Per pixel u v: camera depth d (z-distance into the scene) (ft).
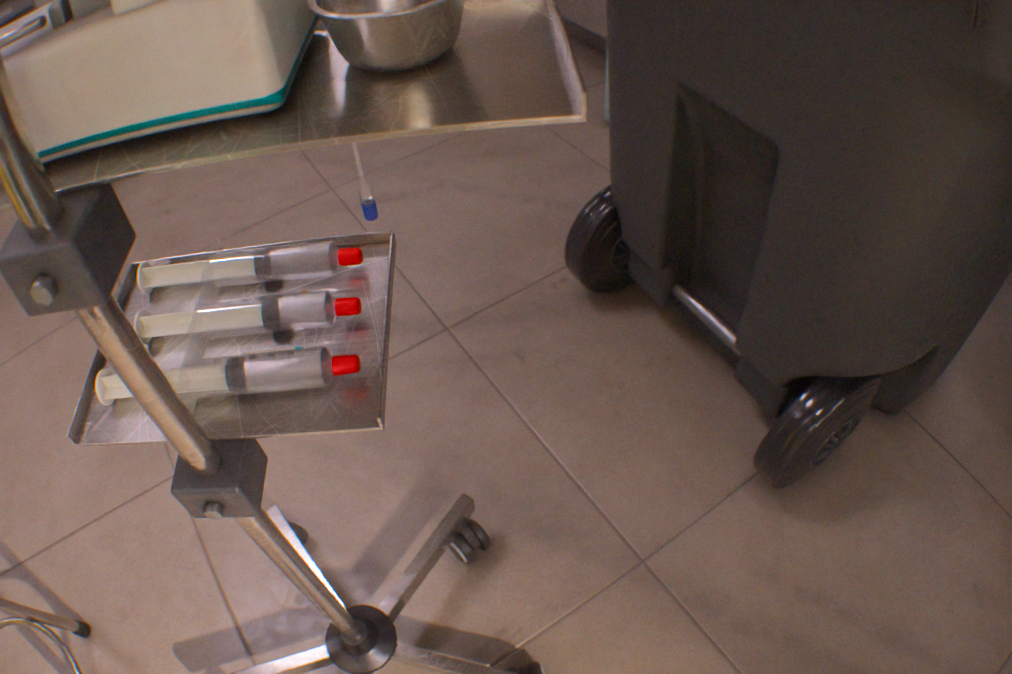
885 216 2.125
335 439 3.858
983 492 3.348
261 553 3.391
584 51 6.941
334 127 0.984
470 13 1.253
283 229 5.153
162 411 1.289
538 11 1.244
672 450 3.715
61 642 2.469
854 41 1.827
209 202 5.480
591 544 3.376
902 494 3.414
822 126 2.152
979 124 1.660
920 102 1.743
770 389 3.372
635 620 3.097
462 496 3.189
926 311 2.409
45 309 0.971
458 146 5.775
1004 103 1.499
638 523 3.438
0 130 0.738
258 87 0.956
